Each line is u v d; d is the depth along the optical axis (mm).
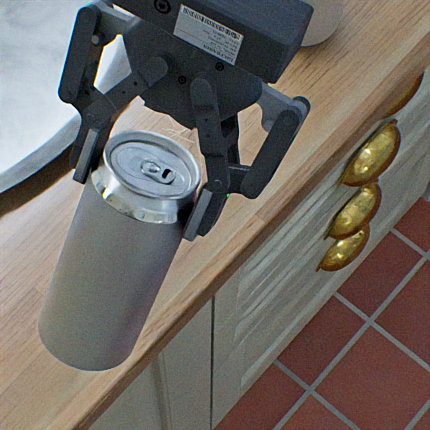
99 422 1033
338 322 1795
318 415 1732
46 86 917
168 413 1258
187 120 616
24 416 808
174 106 615
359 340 1782
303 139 903
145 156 657
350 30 946
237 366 1406
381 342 1781
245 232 869
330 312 1802
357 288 1819
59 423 806
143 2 481
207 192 630
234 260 866
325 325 1793
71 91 632
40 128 901
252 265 1127
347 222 1301
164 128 907
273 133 601
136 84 614
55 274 699
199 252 862
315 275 1460
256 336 1379
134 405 1105
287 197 882
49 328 710
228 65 595
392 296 1813
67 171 890
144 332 835
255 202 879
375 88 922
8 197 881
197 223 640
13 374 821
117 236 642
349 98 918
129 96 615
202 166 892
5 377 820
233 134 629
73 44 620
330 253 1394
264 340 1452
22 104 910
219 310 1125
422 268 1834
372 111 916
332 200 1220
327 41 941
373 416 1732
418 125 1355
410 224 1866
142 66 603
